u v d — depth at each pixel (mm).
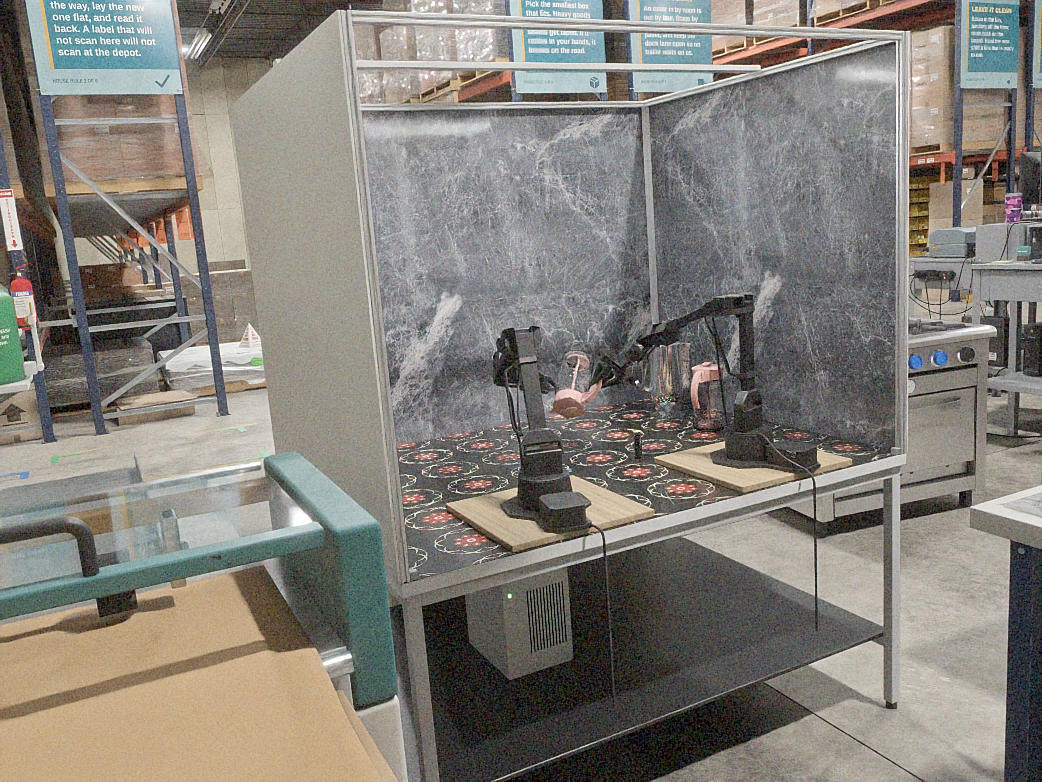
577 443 2792
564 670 2457
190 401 7666
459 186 2928
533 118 3018
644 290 3316
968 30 11121
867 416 2517
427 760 1872
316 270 1979
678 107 3052
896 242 2319
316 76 1753
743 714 2583
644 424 2975
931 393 3900
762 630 2600
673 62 9422
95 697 574
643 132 3218
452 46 9790
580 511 1965
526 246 3069
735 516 2177
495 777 2005
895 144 2299
